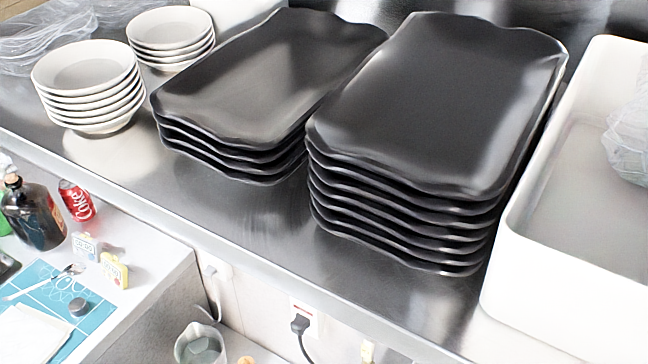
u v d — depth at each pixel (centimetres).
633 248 38.2
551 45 41.8
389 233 34.4
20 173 149.0
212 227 40.6
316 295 37.3
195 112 43.2
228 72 47.7
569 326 30.6
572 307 29.5
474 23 44.4
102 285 120.8
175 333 134.7
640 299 26.6
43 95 46.6
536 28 52.8
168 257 126.5
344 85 37.6
